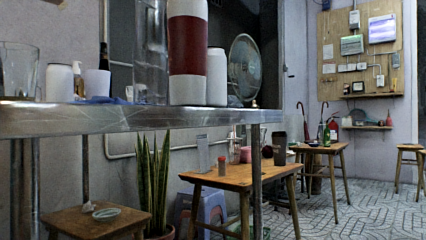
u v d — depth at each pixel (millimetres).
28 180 303
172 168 1959
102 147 1528
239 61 2164
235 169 1472
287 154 2905
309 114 4318
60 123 279
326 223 2306
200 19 525
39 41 1279
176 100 519
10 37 1189
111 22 2533
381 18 3642
